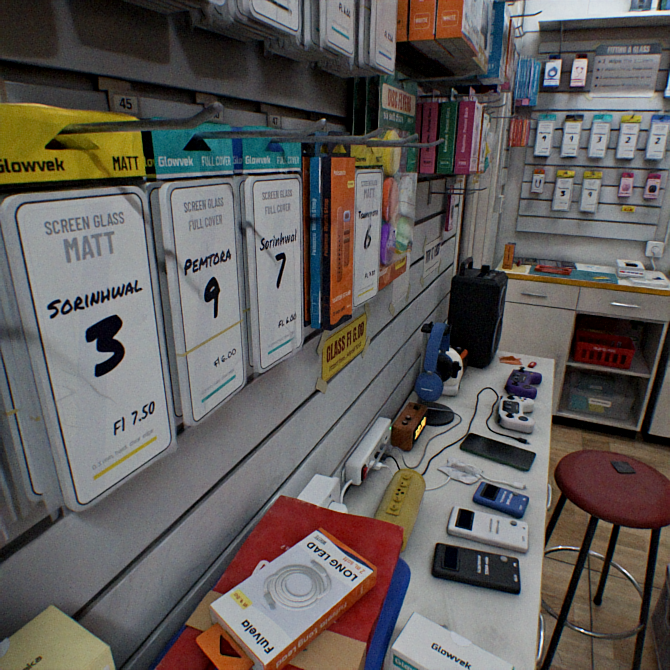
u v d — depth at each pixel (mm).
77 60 311
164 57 378
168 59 382
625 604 1697
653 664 1482
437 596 740
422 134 927
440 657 444
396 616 509
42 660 279
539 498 958
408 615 709
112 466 298
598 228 2812
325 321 557
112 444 296
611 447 2651
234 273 400
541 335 2699
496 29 959
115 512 406
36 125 224
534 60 2468
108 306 277
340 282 557
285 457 695
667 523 1223
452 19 613
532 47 2672
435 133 917
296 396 697
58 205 239
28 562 334
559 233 2907
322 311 555
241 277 435
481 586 753
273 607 453
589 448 2642
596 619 1642
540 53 2659
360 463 935
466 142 900
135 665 457
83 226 254
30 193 230
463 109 884
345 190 529
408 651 449
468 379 1473
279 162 439
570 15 2546
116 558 414
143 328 304
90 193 254
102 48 326
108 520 399
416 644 456
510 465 1057
